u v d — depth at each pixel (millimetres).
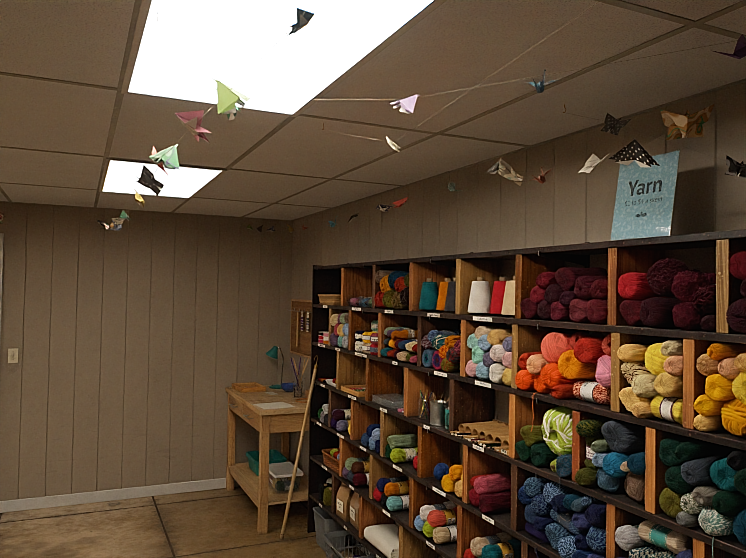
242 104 1265
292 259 6030
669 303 1932
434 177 3649
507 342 2599
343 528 4366
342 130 2639
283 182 3928
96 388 5316
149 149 3062
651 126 2269
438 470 3175
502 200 3058
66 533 4613
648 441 1952
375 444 3713
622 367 2054
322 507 4459
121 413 5394
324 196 4479
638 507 1988
